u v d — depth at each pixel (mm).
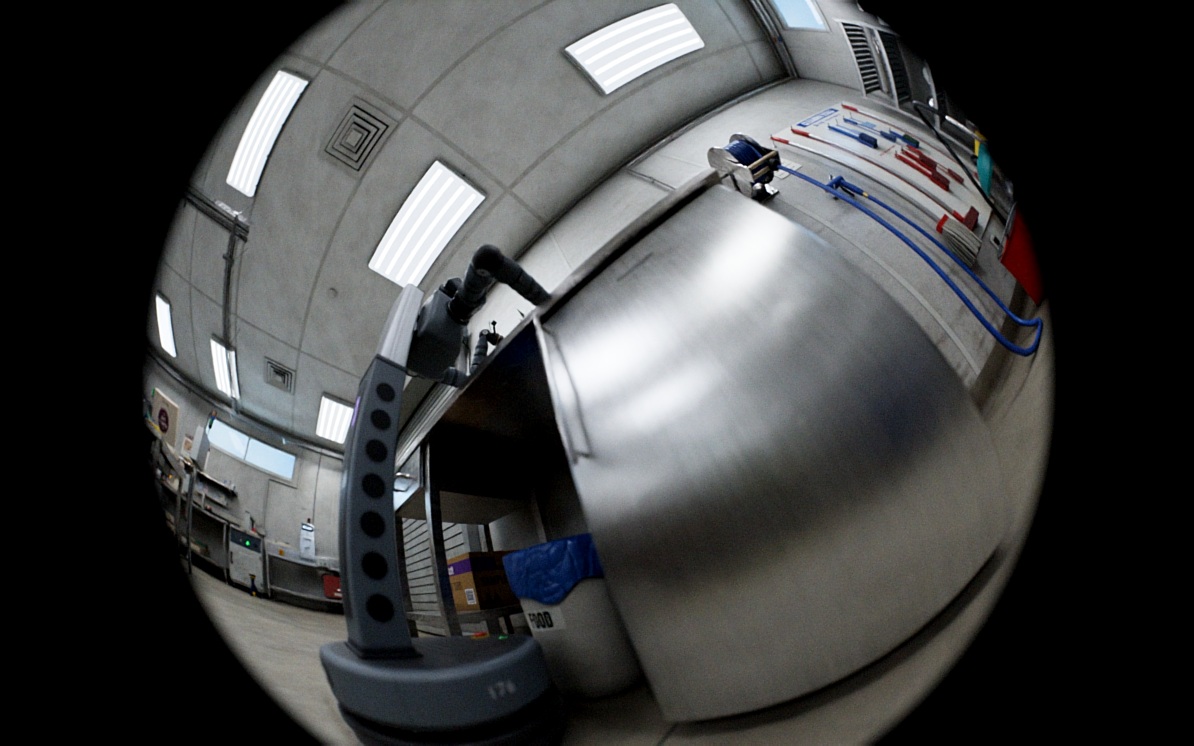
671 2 684
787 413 274
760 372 310
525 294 727
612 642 442
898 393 190
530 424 978
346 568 257
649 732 178
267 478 2057
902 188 552
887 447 185
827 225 833
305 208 1182
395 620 249
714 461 309
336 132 872
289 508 2213
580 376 495
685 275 434
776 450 268
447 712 126
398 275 2098
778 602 196
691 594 257
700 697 174
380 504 369
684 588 265
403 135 1247
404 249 1947
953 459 116
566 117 1618
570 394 494
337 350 2392
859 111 683
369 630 200
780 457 263
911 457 160
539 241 2386
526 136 1665
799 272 311
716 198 452
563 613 474
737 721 138
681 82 1466
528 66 1156
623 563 322
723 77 1404
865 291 242
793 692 116
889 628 89
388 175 1446
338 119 790
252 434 2061
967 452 101
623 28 934
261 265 1181
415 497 820
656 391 393
